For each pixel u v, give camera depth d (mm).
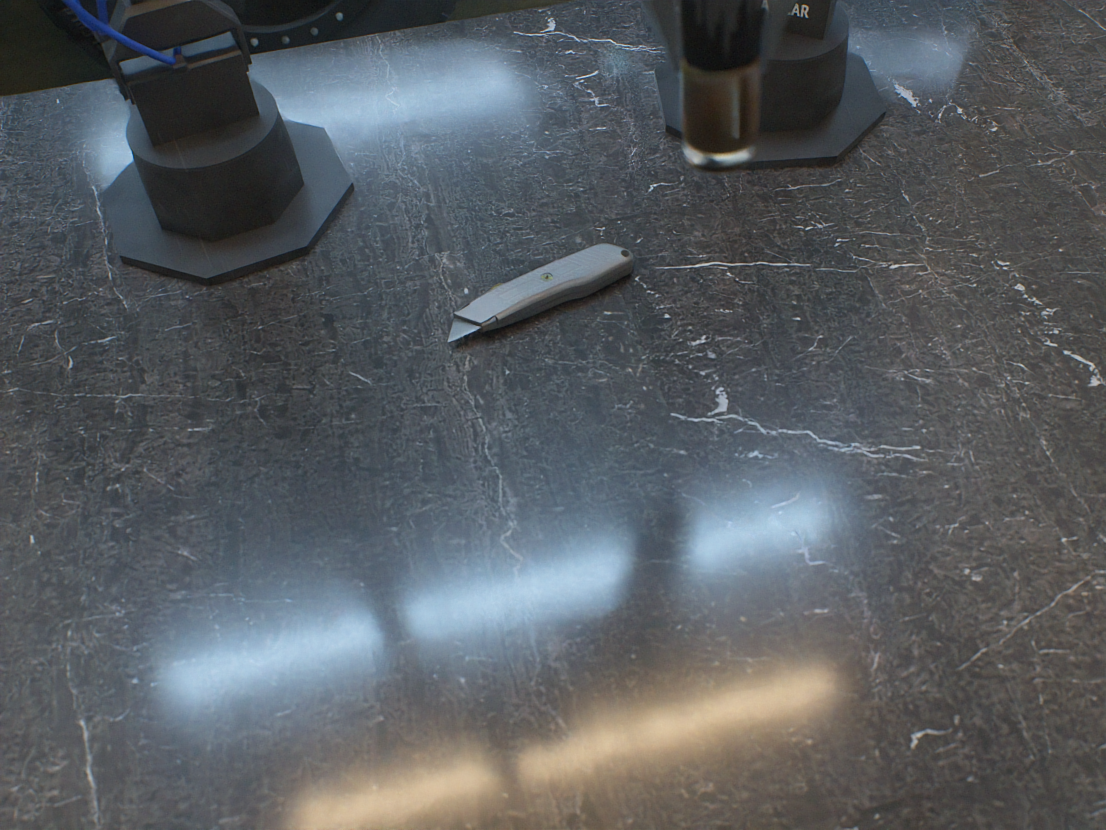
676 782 590
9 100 997
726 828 574
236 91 815
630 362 779
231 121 832
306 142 932
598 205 886
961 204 876
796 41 883
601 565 676
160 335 807
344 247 862
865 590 660
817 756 597
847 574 667
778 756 598
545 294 796
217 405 764
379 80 1001
